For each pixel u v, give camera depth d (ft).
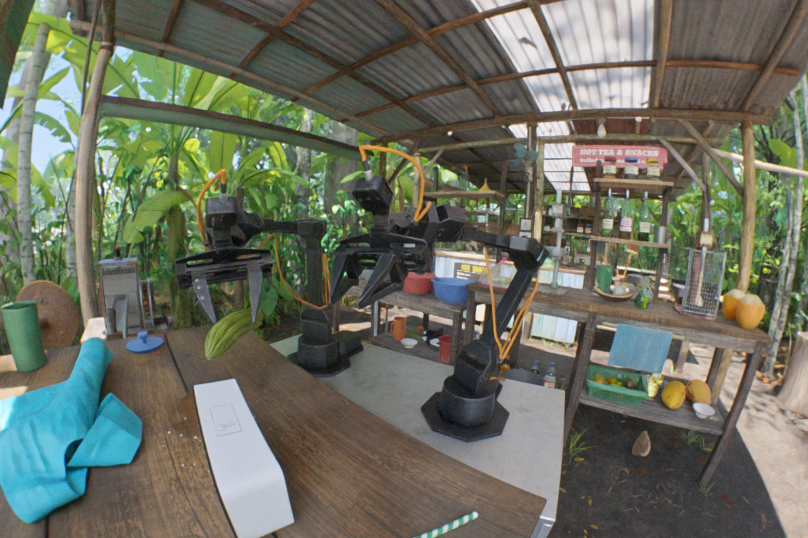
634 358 3.655
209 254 1.223
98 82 3.031
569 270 9.536
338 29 4.420
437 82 6.204
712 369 3.939
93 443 0.529
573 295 5.026
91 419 0.613
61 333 3.718
